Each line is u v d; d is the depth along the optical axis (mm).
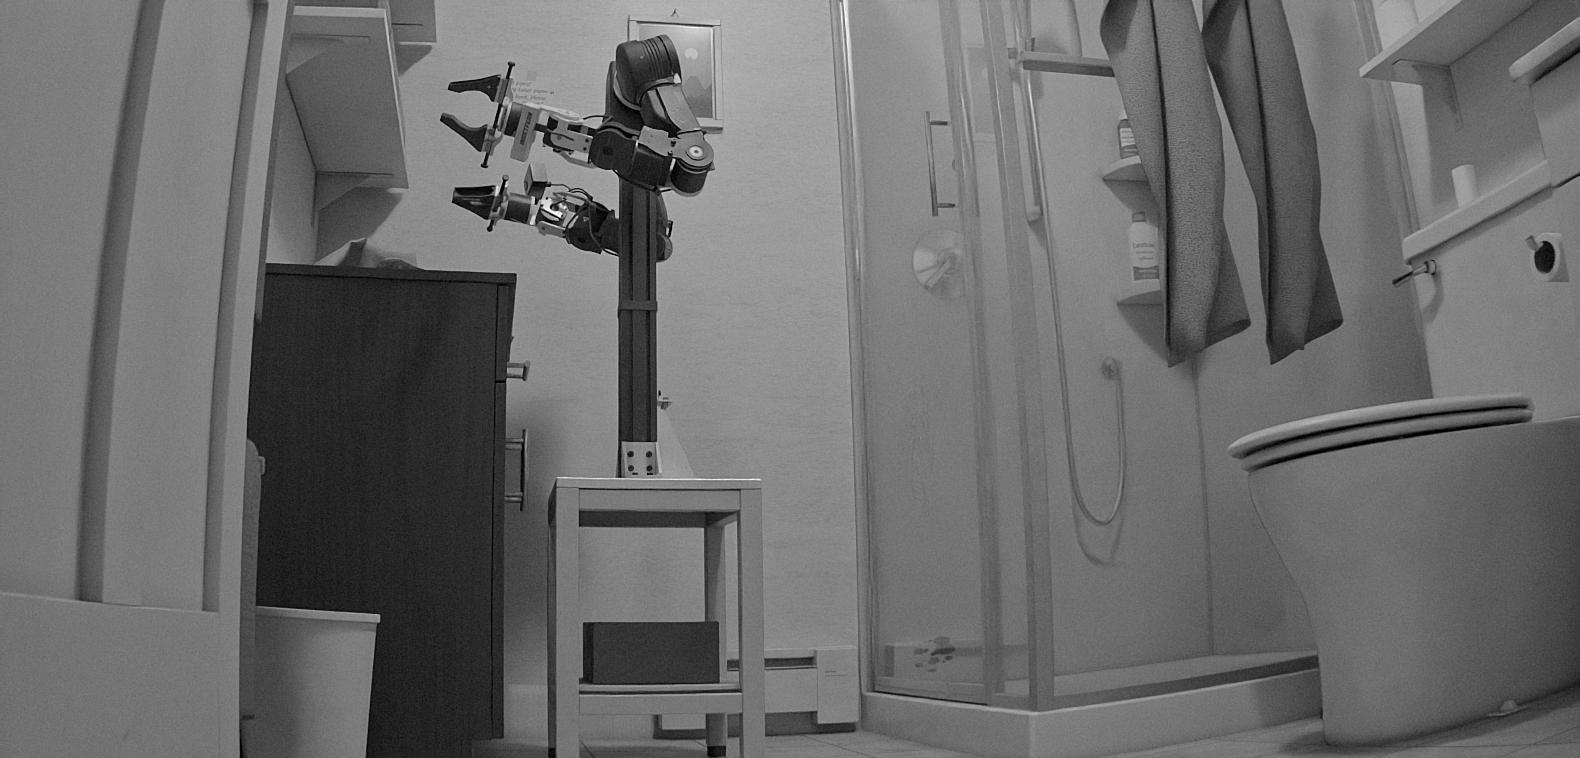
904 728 2235
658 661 1869
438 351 1955
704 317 2782
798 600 2599
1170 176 1947
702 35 3003
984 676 1925
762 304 2811
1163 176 1938
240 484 1048
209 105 932
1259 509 1520
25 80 501
